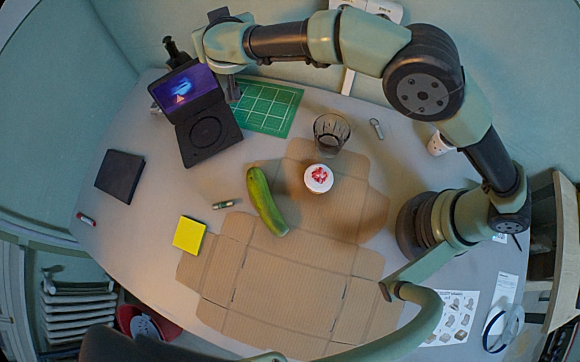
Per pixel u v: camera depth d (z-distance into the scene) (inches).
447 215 12.18
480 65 12.95
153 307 15.81
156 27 19.34
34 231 12.04
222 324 15.63
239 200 19.64
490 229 9.09
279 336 15.36
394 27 4.65
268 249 18.04
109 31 19.23
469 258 17.06
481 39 10.68
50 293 14.87
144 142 22.07
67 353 11.38
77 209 19.03
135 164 20.23
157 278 16.91
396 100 5.79
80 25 13.26
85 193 19.85
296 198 19.55
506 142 18.96
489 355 12.09
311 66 22.02
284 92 23.68
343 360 4.93
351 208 19.17
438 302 6.35
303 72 23.26
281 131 21.90
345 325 15.63
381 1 11.82
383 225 18.58
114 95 26.95
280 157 21.04
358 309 16.10
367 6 12.00
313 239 18.31
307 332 15.49
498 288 15.34
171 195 19.81
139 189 20.04
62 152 18.65
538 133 14.08
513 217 6.82
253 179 18.25
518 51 8.91
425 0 10.52
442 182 19.99
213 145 20.57
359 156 20.89
